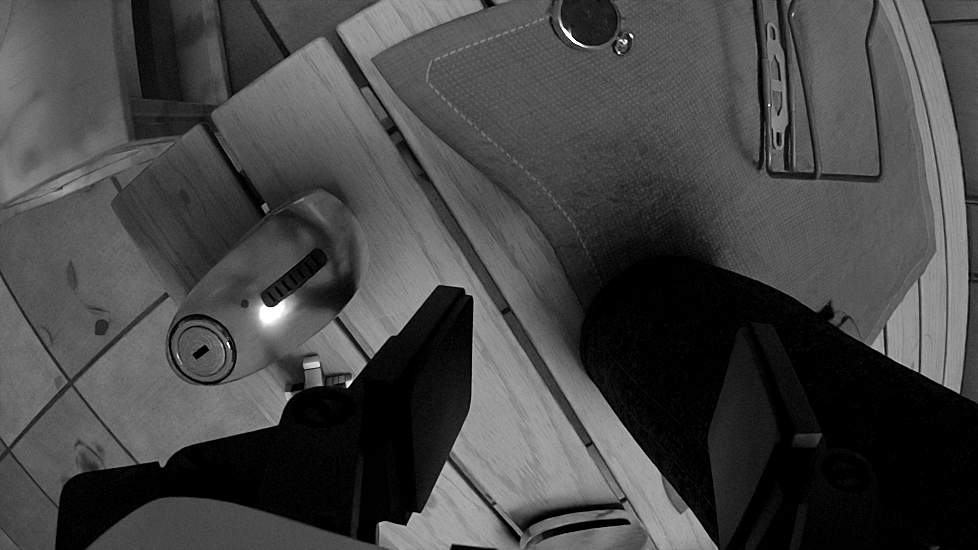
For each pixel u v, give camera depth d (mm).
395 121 225
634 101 241
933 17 1084
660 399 185
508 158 237
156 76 576
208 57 673
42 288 824
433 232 242
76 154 332
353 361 251
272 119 212
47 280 824
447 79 221
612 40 223
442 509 288
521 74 227
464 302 106
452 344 100
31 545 965
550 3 219
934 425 92
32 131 313
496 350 265
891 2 260
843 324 287
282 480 60
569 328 270
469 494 288
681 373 180
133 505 59
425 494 92
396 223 237
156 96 584
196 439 993
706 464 153
